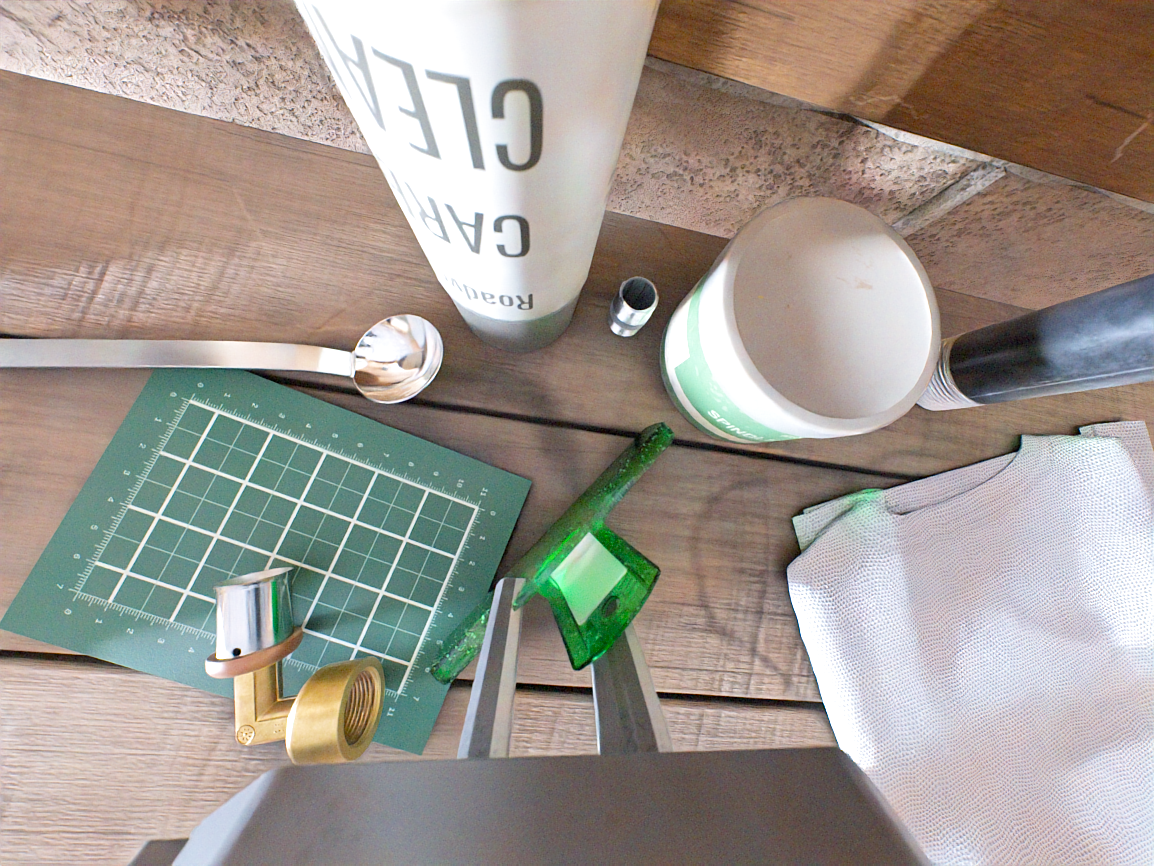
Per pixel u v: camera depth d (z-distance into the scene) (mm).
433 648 165
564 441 188
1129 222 255
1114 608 214
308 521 164
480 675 80
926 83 146
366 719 149
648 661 181
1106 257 288
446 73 53
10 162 166
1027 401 234
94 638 148
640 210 307
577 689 180
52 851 141
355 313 180
